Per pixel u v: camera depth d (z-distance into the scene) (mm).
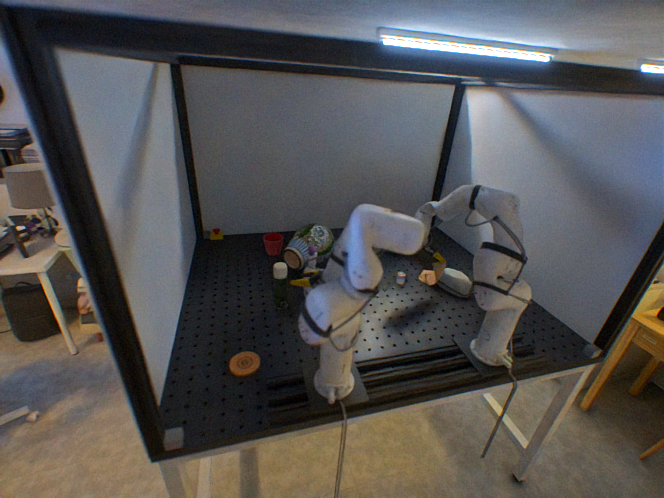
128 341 654
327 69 1661
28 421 1780
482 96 1773
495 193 1052
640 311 1925
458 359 1146
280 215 2005
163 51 455
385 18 1441
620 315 1150
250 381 1040
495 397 2108
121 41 438
